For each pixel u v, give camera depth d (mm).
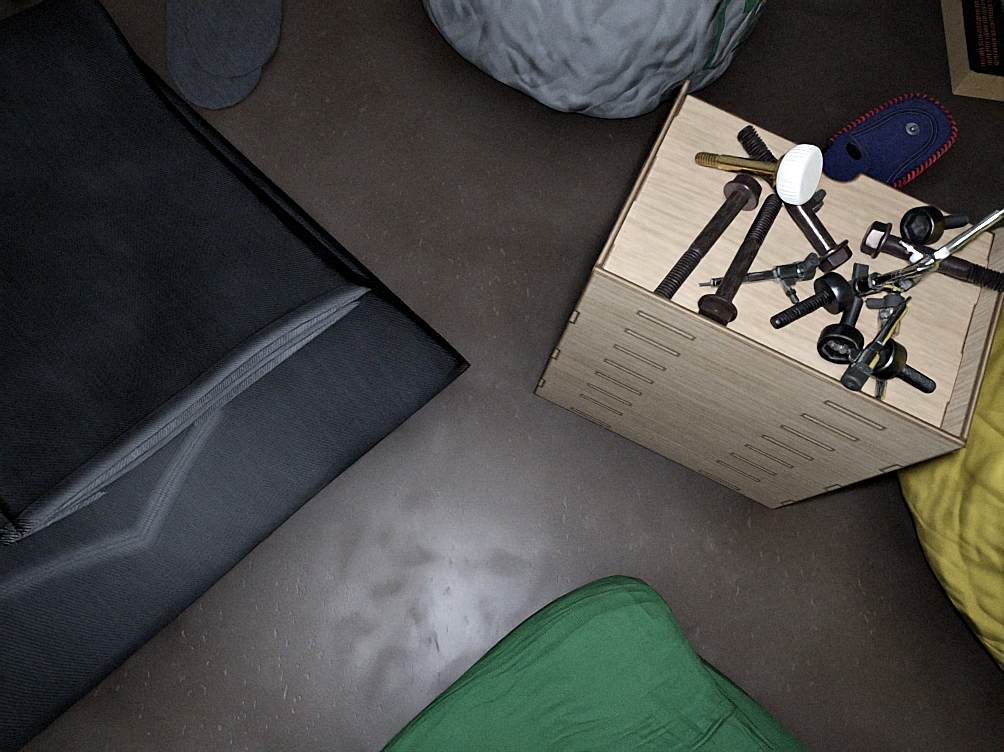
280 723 391
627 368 367
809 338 315
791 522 451
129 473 382
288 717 392
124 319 421
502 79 501
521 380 462
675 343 323
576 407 448
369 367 417
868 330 319
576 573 429
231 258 445
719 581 436
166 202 454
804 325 317
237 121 500
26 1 513
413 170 501
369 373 416
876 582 445
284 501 390
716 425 379
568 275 488
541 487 443
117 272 430
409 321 433
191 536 375
